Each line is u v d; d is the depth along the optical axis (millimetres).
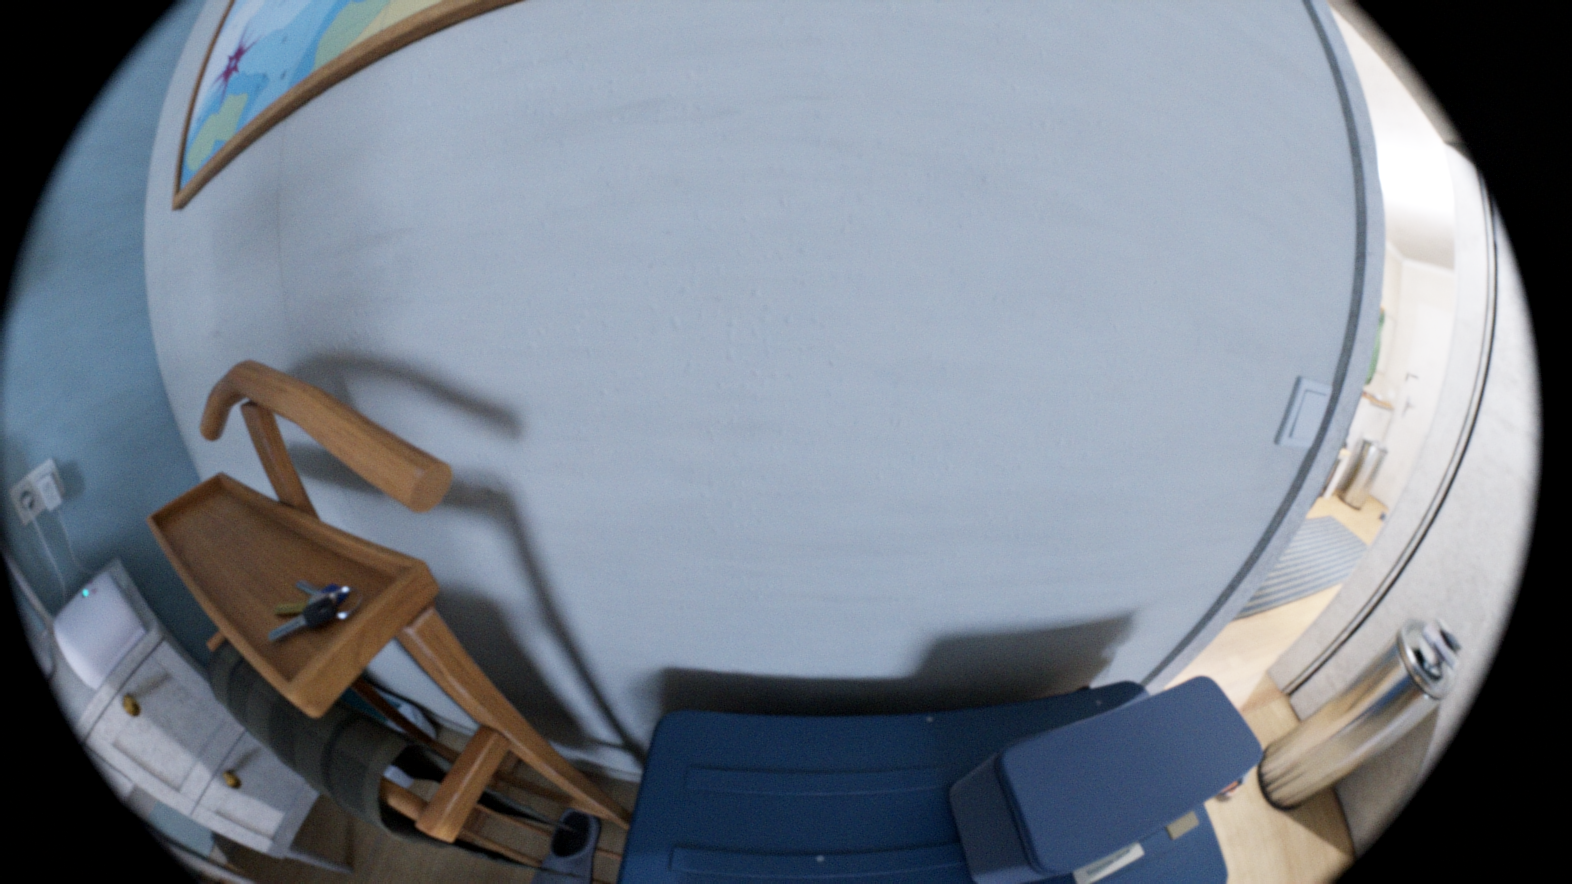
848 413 279
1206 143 156
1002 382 260
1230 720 171
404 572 197
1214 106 137
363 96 177
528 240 240
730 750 319
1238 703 639
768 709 470
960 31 156
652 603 382
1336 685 375
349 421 174
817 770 298
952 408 271
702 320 259
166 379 346
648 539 344
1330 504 1538
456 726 717
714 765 302
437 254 246
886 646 389
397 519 376
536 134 206
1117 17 121
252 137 166
